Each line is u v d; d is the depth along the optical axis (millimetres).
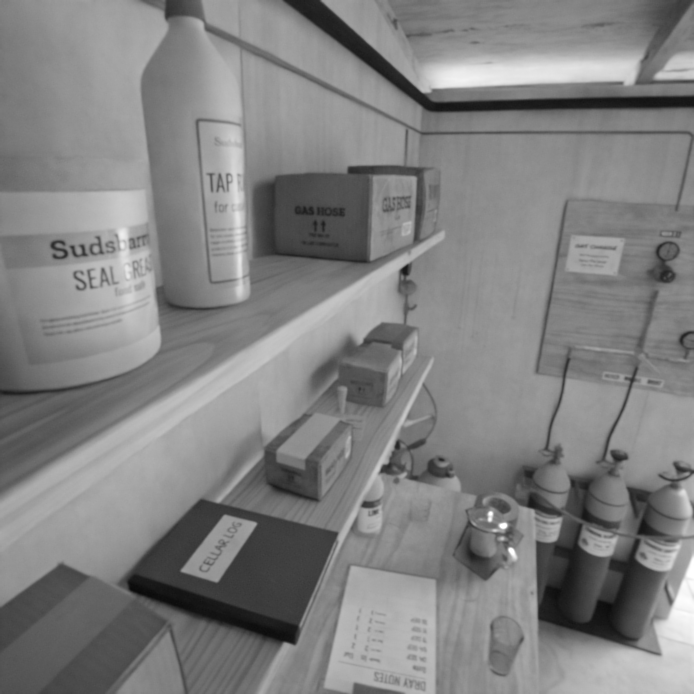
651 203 1454
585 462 1815
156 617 323
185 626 469
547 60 1447
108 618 316
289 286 488
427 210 882
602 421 1738
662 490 1632
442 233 1068
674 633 1845
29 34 340
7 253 210
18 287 216
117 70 420
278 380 834
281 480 677
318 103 829
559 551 1955
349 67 941
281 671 862
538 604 1946
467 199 1658
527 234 1622
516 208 1607
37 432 203
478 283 1742
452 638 931
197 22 345
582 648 1789
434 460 1684
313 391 1005
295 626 454
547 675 1687
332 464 676
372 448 793
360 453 778
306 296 447
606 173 1473
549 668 1713
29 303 220
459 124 1586
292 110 743
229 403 688
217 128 353
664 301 1514
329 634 937
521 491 1754
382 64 974
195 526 585
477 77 1641
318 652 899
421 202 845
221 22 547
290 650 902
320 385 1041
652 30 1195
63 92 374
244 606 475
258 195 683
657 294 1492
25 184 202
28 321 223
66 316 230
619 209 1476
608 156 1456
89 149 405
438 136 1623
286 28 688
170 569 519
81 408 225
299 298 439
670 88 1340
